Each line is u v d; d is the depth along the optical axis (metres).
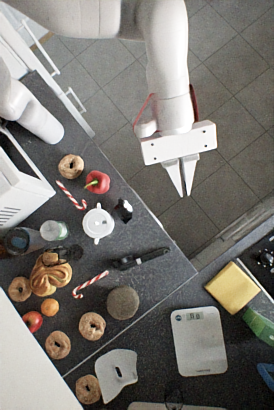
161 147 0.515
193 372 0.909
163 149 0.518
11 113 0.744
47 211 1.041
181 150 0.522
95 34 0.414
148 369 0.945
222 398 0.909
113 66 2.044
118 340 0.966
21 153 1.011
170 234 1.879
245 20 1.964
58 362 0.982
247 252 0.940
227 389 0.910
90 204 1.025
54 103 1.080
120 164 1.967
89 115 2.029
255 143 1.873
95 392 0.930
